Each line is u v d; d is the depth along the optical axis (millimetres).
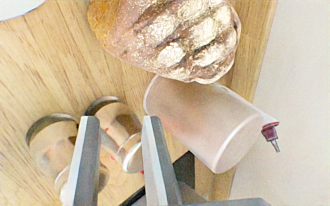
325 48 322
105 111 276
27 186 297
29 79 228
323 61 334
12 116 237
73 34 233
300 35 340
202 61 213
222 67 257
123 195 465
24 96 234
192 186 689
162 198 86
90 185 88
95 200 97
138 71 315
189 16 189
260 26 359
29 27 205
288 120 441
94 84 281
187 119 297
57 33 223
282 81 405
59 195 211
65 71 248
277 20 355
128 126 265
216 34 221
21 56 213
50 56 230
